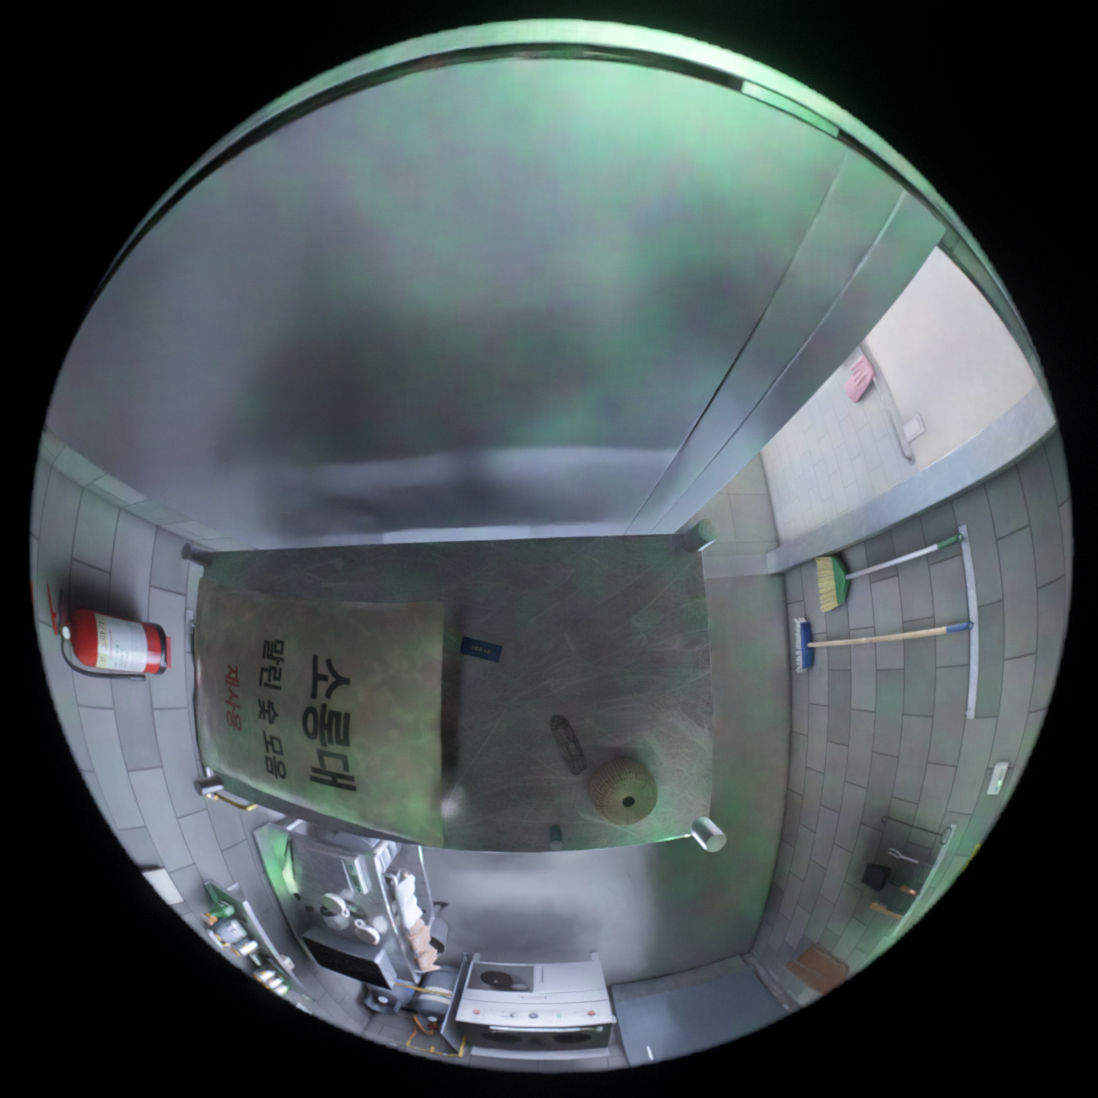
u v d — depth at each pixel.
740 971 1.183
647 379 0.358
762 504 2.230
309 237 0.160
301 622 0.382
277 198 0.118
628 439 0.478
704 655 0.470
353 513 0.684
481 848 0.404
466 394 0.372
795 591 1.990
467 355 0.315
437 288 0.235
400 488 0.591
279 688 0.348
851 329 0.242
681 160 0.132
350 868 0.983
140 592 0.684
